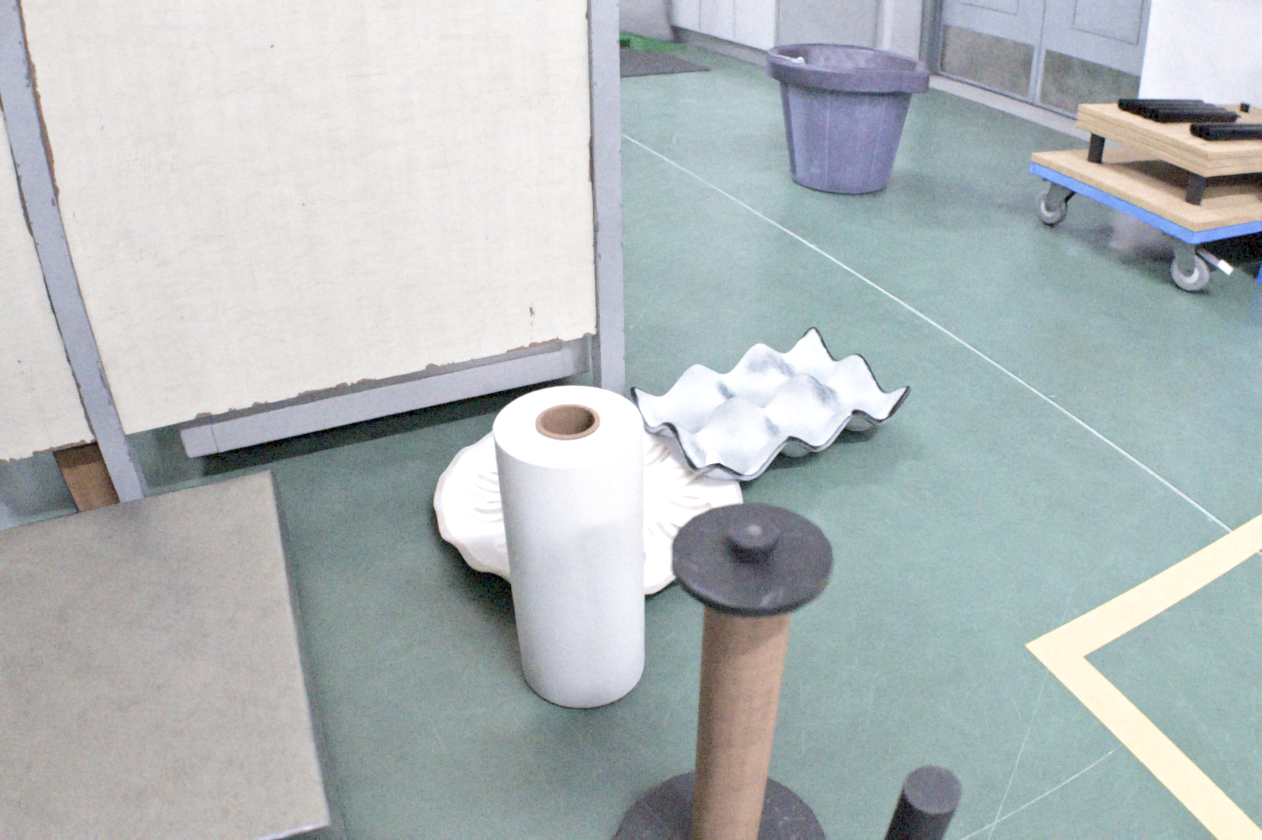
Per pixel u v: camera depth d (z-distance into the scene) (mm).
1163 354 1219
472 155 858
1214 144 1364
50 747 545
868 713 690
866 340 1258
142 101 703
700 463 964
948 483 960
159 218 760
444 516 869
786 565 420
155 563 732
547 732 682
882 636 765
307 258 840
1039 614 776
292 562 816
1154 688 683
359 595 818
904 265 1501
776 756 657
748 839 535
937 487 954
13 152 664
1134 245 1620
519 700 711
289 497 951
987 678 714
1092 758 628
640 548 658
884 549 868
